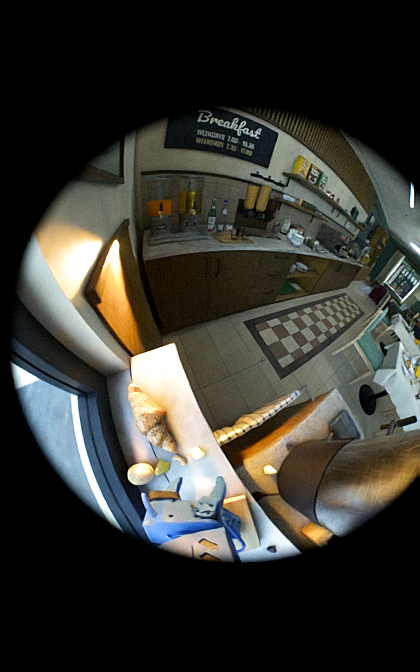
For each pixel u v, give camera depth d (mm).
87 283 146
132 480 116
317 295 2570
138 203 712
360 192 1291
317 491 136
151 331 751
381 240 2950
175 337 1398
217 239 949
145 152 374
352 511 57
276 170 892
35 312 64
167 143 380
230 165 750
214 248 851
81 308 126
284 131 460
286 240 1406
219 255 928
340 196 1358
